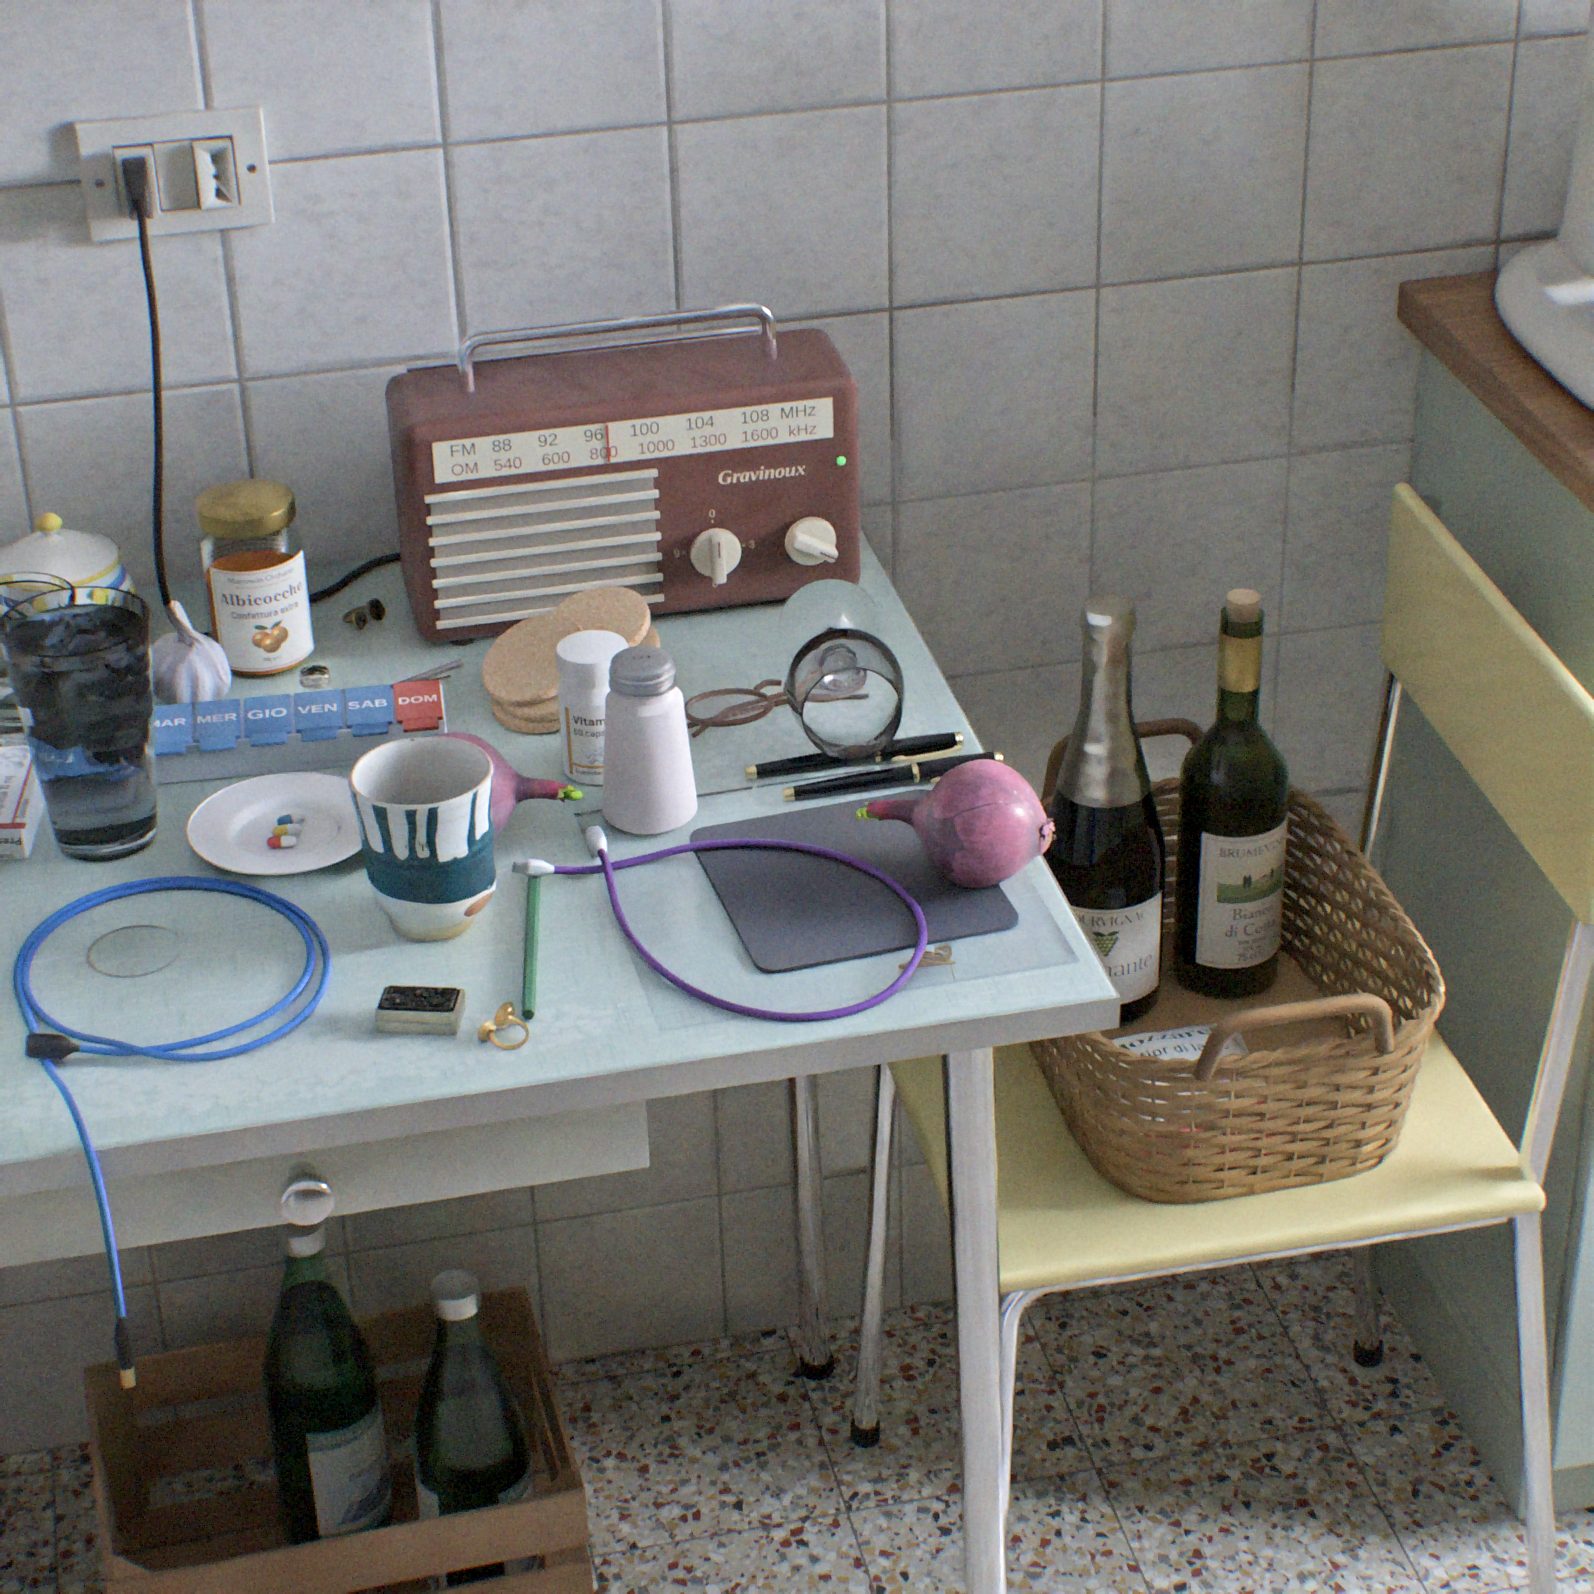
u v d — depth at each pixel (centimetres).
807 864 191.1
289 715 202.6
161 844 195.5
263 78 209.7
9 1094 174.0
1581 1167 229.3
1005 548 239.2
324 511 225.8
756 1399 264.6
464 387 210.6
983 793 184.6
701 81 216.3
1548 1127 210.2
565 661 196.2
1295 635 248.6
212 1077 174.9
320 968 183.6
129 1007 180.8
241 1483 257.6
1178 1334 270.2
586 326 210.3
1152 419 236.5
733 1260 267.3
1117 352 233.2
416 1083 174.0
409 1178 179.1
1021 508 237.8
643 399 209.6
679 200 220.1
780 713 207.3
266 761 201.8
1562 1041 206.9
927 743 201.4
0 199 209.9
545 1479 256.4
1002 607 241.7
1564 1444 241.6
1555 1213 234.8
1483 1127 217.4
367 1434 244.3
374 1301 261.3
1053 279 229.2
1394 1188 212.0
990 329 230.0
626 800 193.4
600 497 211.3
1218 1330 270.5
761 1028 177.5
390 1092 173.3
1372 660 251.3
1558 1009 206.0
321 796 197.2
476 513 209.9
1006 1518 217.2
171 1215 176.8
